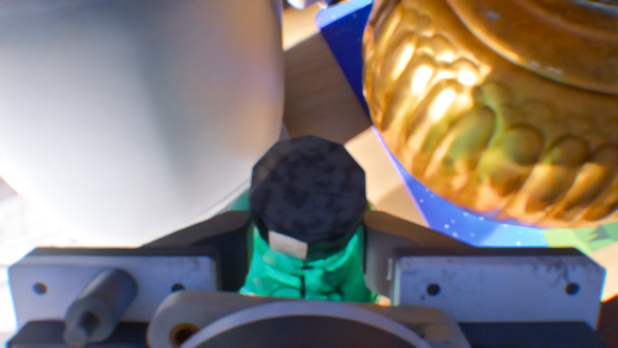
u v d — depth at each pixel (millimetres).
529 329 95
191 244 133
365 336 65
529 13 230
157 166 242
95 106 190
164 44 188
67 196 234
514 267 95
